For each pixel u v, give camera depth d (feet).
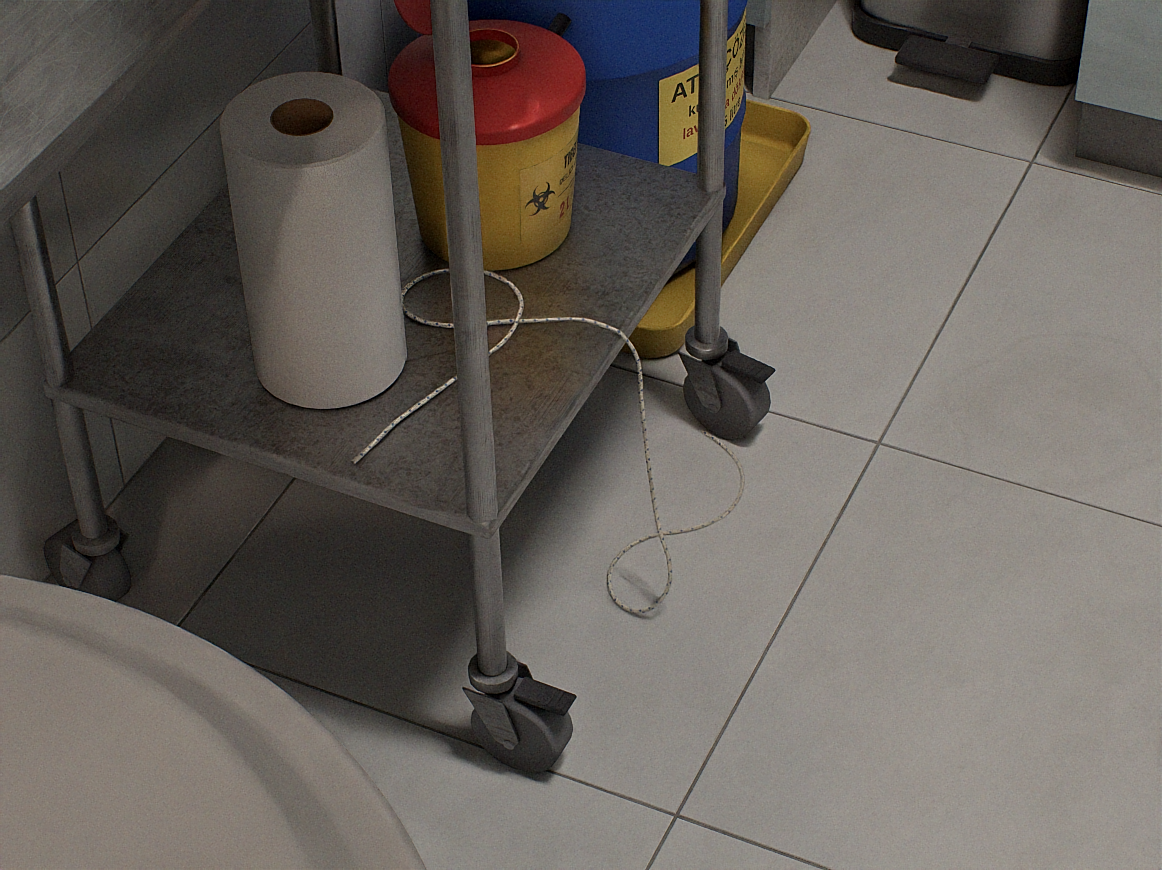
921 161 7.989
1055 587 6.568
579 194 6.492
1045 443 6.985
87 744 3.119
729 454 6.972
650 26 6.804
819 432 7.039
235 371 5.990
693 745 6.188
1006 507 6.797
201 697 3.242
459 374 5.296
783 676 6.352
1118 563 6.629
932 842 5.947
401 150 6.653
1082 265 7.577
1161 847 5.922
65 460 6.158
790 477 6.903
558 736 6.007
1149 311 7.408
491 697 5.959
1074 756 6.136
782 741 6.191
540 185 6.091
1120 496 6.820
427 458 5.747
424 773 6.136
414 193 6.232
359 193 5.493
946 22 8.303
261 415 5.870
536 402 5.885
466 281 5.097
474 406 5.342
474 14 6.844
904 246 7.663
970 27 8.274
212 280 6.253
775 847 5.945
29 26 3.800
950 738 6.187
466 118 4.820
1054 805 6.023
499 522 5.636
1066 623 6.470
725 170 7.415
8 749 3.114
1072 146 8.035
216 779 3.076
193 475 6.955
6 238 6.019
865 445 6.995
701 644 6.441
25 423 6.341
